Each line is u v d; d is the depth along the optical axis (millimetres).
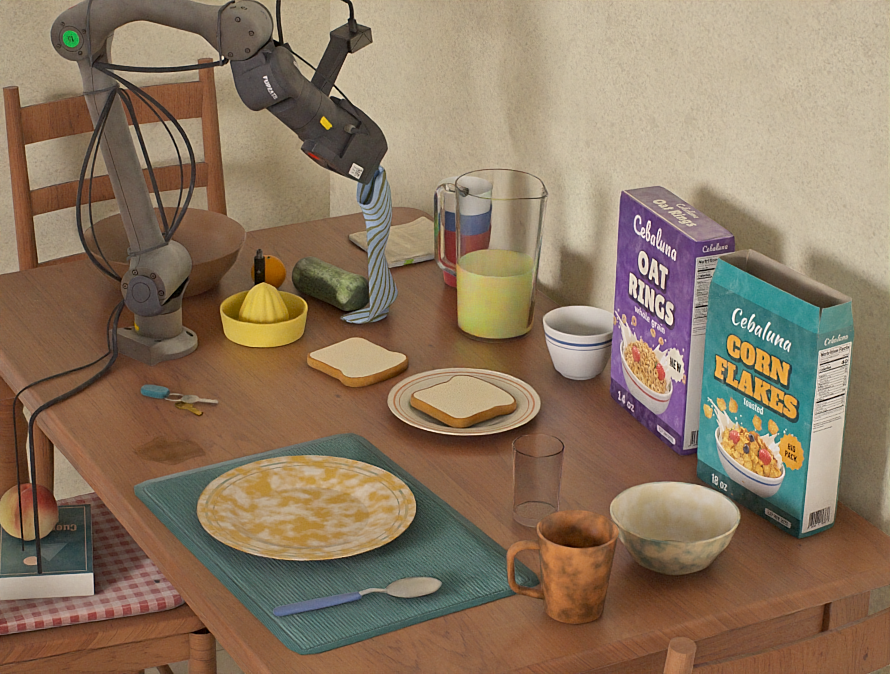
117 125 3032
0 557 3120
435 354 3157
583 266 3312
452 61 3562
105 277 3307
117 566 3176
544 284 3425
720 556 2654
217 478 2762
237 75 2954
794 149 2799
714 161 2961
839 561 2647
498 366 3125
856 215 2711
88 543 3162
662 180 3081
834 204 2746
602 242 3252
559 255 3369
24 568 3094
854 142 2689
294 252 3489
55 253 3851
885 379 2717
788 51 2773
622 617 2524
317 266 3308
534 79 3342
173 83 3773
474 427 2940
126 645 3084
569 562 2467
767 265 2723
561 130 3299
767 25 2802
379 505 2725
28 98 3723
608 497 2783
